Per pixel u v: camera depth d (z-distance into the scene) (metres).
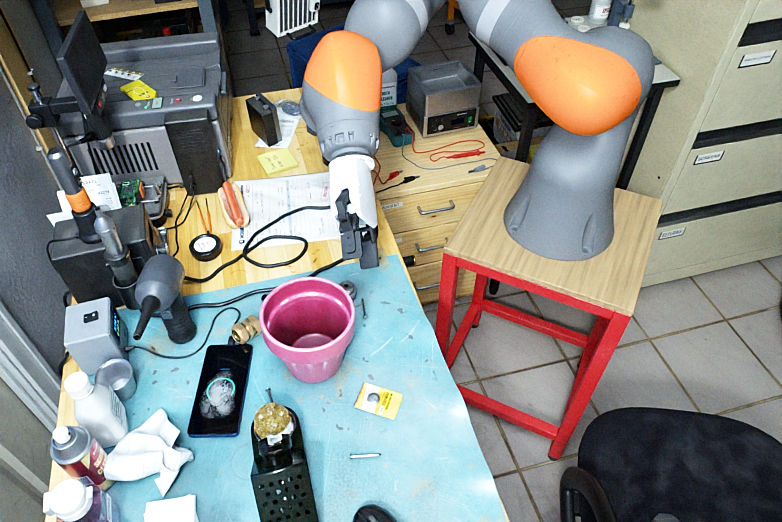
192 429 0.842
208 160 1.168
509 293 2.067
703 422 1.185
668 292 2.054
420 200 1.606
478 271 1.260
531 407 1.755
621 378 1.818
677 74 1.554
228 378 0.902
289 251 1.109
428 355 0.934
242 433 0.848
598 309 1.168
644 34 1.649
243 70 3.221
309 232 1.144
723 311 1.990
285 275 1.066
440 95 1.623
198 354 0.946
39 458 1.202
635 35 0.989
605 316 1.171
